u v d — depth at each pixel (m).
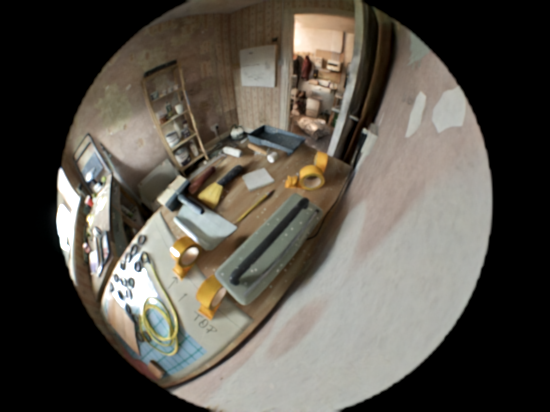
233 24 0.614
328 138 2.235
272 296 0.297
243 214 0.426
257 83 1.359
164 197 0.422
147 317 0.186
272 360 0.076
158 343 0.134
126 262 0.272
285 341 0.102
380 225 0.104
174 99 1.061
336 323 0.065
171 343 0.155
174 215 0.421
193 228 0.394
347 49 1.177
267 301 0.289
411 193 0.069
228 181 0.499
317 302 0.128
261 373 0.057
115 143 0.657
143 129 0.937
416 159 0.071
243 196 0.473
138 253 0.316
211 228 0.398
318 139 2.185
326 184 0.512
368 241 0.112
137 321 0.150
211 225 0.403
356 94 0.462
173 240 0.367
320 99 2.510
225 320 0.249
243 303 0.178
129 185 1.075
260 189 0.492
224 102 1.719
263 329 0.236
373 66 0.505
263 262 0.218
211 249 0.360
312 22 0.759
